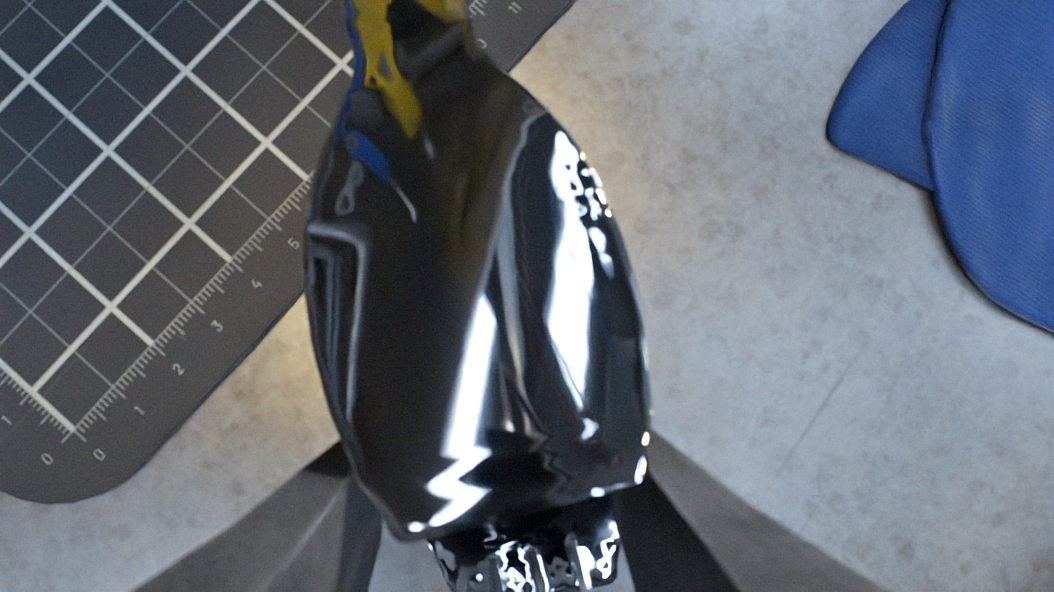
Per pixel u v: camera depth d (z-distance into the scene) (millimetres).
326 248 105
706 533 85
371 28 113
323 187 107
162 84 167
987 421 178
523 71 176
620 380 100
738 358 174
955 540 175
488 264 103
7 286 161
